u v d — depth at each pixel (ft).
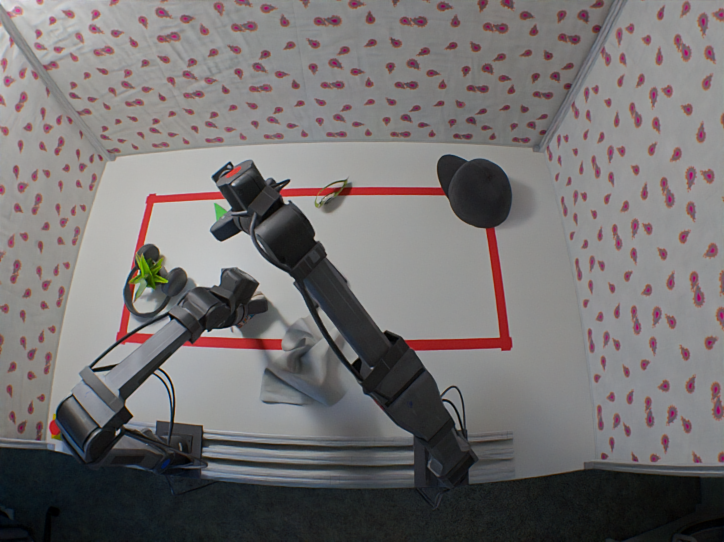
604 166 2.712
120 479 5.072
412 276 3.313
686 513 4.576
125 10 2.282
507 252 3.385
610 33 2.356
